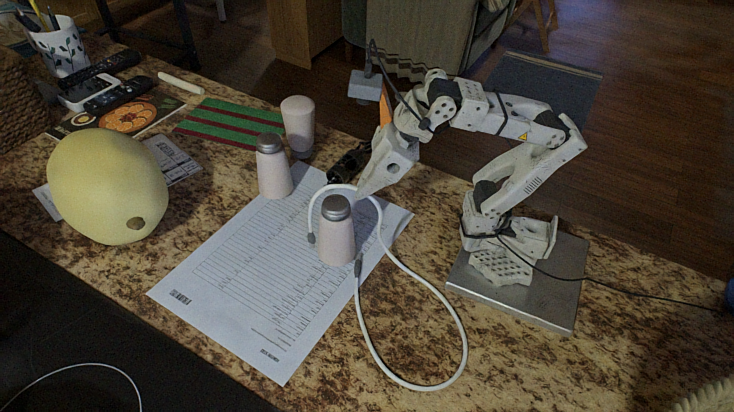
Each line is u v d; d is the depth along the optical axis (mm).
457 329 618
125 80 1001
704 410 339
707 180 2236
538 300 634
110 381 551
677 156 2354
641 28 3343
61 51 954
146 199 633
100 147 633
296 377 566
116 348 579
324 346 595
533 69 2890
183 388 548
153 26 3120
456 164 2257
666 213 2074
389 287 660
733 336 626
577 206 2086
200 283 654
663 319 640
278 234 720
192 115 920
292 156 849
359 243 713
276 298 641
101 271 663
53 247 689
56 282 642
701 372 589
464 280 653
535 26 3316
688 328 632
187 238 709
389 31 2463
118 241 643
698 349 611
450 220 753
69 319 604
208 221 734
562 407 552
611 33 3276
